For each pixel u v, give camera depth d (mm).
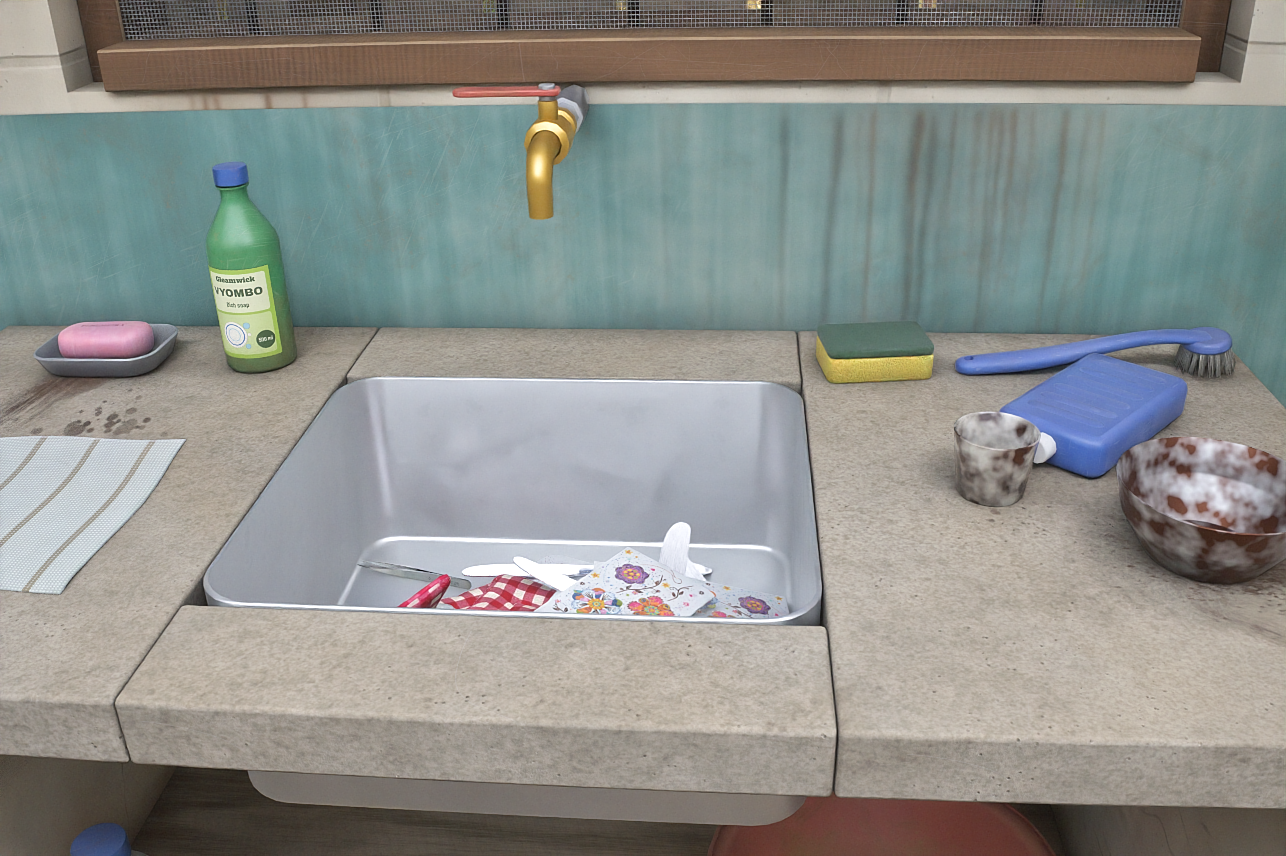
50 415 1023
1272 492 790
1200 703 651
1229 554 717
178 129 1117
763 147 1078
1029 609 735
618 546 1133
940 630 719
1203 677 670
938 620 728
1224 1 1032
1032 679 675
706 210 1110
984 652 698
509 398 1075
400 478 1124
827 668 690
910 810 1220
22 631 738
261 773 835
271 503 903
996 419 871
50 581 786
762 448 1075
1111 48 1004
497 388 1071
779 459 1071
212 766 692
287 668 701
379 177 1122
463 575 1096
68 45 1109
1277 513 782
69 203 1160
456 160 1108
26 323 1227
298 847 1294
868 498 862
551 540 1140
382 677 692
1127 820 1064
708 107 1066
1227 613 724
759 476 1089
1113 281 1107
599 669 694
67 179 1149
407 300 1178
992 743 634
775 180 1091
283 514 928
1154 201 1069
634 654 706
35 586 781
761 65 1037
